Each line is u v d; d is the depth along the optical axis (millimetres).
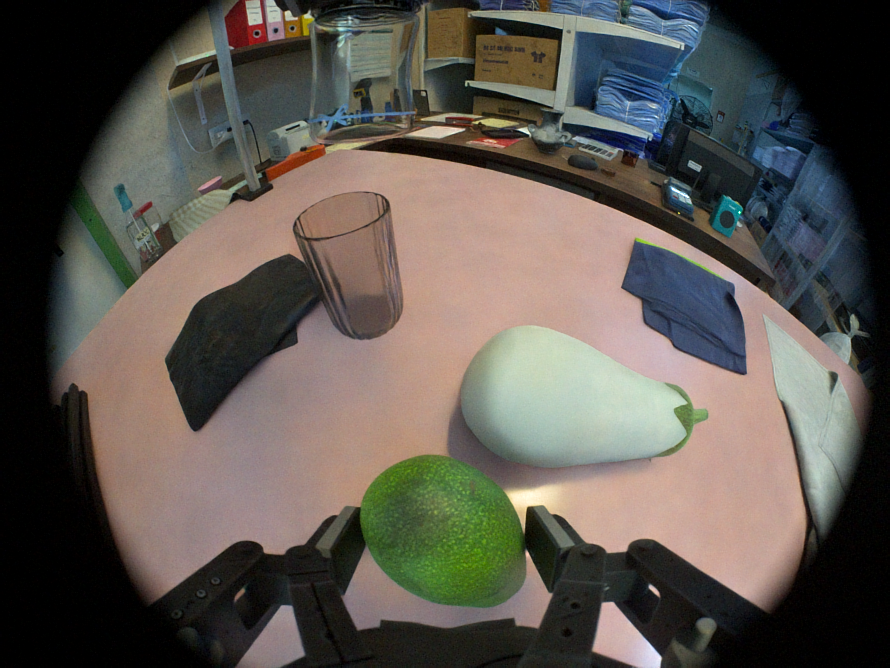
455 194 400
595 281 282
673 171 753
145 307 248
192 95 436
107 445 122
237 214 396
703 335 229
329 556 67
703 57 2382
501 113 1291
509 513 96
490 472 164
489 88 1171
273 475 151
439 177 446
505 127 1049
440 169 474
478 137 882
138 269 568
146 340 212
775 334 246
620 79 1007
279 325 216
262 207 402
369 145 825
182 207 549
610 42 929
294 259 279
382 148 919
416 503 84
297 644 79
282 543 123
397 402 192
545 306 255
